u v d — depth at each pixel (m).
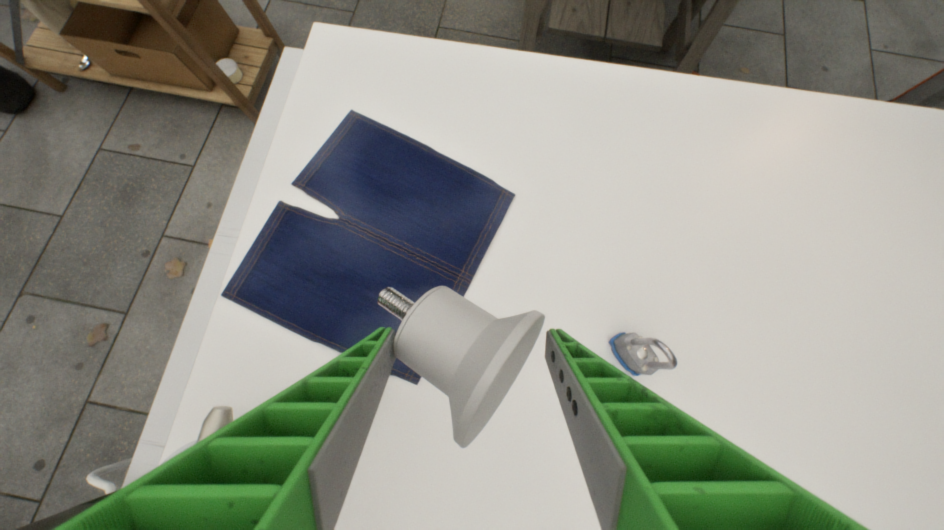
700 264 0.428
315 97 0.478
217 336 0.393
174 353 0.390
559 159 0.461
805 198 0.455
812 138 0.479
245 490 0.051
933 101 0.704
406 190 0.441
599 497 0.067
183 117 1.419
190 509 0.050
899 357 0.405
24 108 1.413
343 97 0.479
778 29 1.610
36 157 1.359
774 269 0.429
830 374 0.398
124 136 1.391
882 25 1.630
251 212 0.432
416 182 0.444
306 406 0.071
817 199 0.455
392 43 0.504
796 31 1.608
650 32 1.204
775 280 0.425
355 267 0.414
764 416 0.385
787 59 1.565
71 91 1.439
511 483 0.362
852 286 0.425
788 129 0.482
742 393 0.390
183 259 1.268
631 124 0.478
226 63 1.295
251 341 0.393
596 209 0.444
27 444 1.102
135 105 1.428
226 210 0.436
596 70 0.500
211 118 1.420
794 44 1.588
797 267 0.430
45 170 1.346
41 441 1.105
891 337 0.410
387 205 0.436
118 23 1.290
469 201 0.440
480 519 0.353
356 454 0.077
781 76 1.540
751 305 0.416
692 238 0.437
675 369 0.395
